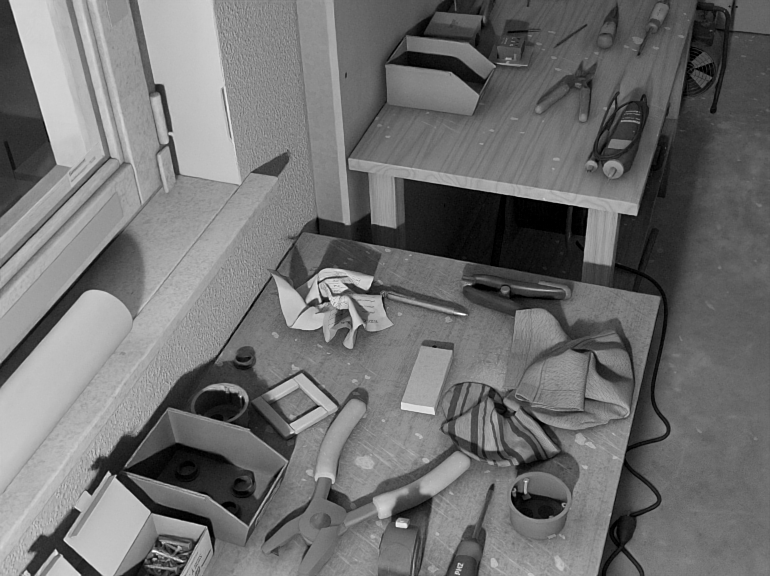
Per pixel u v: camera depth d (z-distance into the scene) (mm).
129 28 1266
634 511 2152
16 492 1041
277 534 1192
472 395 1366
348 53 1567
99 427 1122
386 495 1217
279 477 1229
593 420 1309
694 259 2773
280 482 1238
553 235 2454
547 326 1433
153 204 1416
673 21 1950
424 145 1656
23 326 1172
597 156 1570
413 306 1511
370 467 1283
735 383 2420
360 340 1460
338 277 1506
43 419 1056
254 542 1205
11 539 1006
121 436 1262
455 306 1508
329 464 1257
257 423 1347
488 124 1697
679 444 2285
